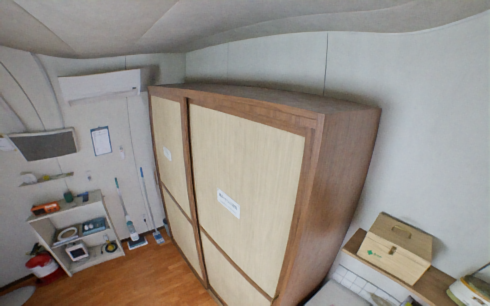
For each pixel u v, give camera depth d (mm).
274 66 1210
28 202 1476
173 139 1372
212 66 1756
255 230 878
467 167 547
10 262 1562
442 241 639
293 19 749
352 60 825
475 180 541
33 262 1517
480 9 466
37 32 788
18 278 1638
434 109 589
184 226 1716
